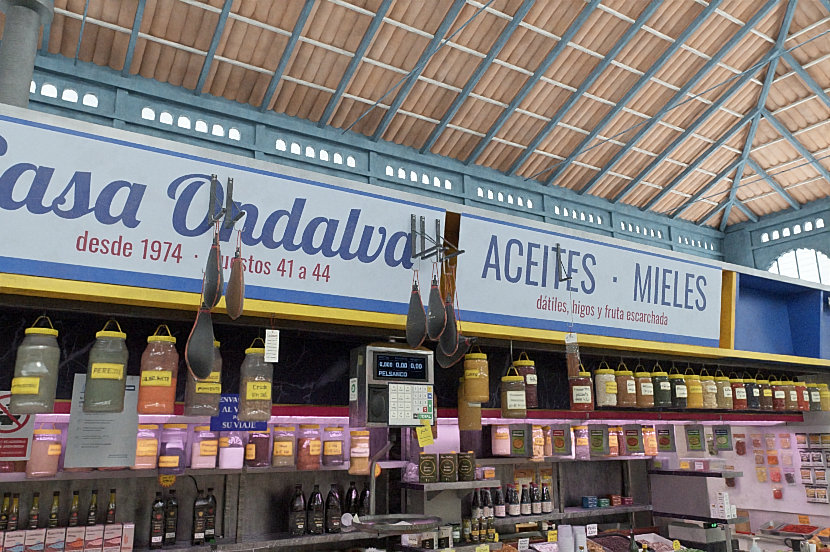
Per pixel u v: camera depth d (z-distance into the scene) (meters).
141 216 2.613
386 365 3.264
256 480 4.183
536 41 12.433
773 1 12.663
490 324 3.527
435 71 12.499
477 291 3.482
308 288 2.977
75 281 2.485
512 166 15.136
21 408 2.412
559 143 15.002
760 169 16.937
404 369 3.315
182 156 2.706
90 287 2.509
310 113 12.709
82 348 3.067
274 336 2.870
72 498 3.626
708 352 4.509
